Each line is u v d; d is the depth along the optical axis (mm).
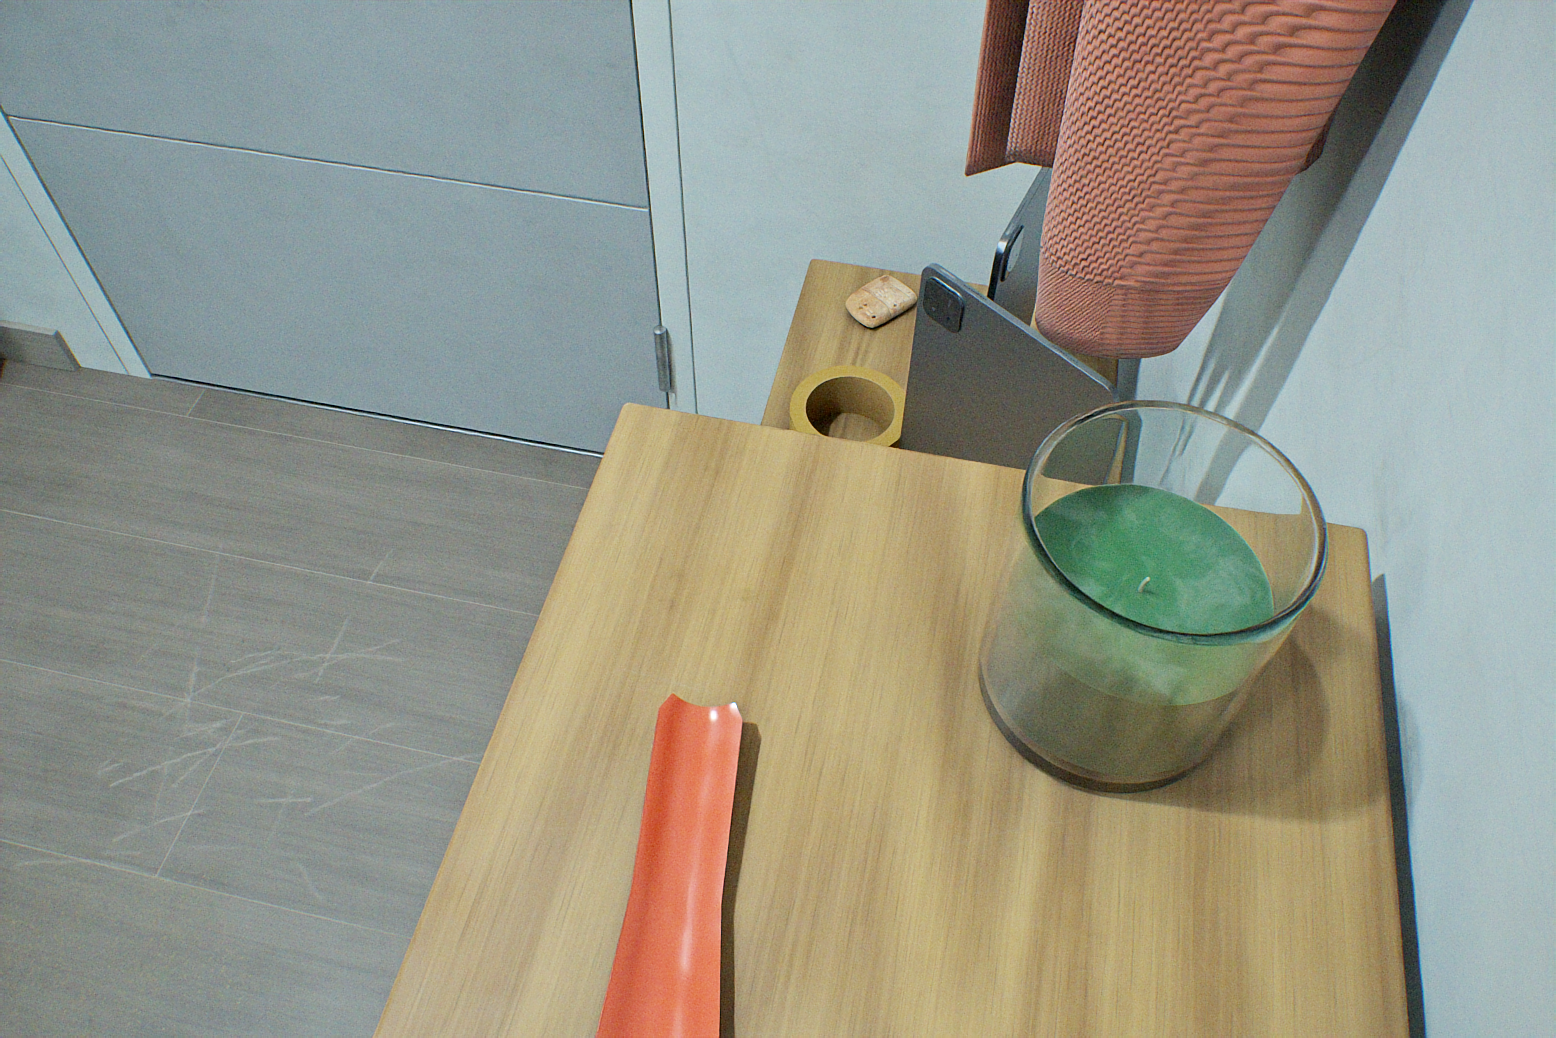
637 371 1515
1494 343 391
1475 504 385
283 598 1525
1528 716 328
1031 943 343
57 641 1483
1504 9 429
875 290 1194
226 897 1296
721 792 362
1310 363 596
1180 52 475
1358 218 559
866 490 440
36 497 1617
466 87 1233
